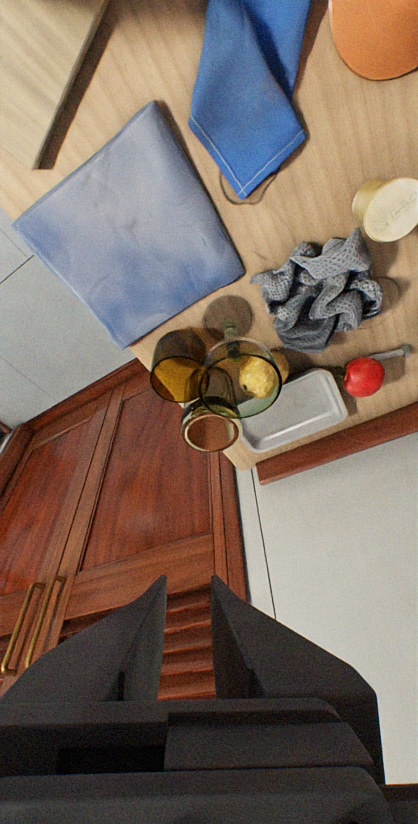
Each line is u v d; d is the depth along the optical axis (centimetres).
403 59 26.8
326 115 30.4
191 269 39.0
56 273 39.1
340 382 49.0
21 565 111.9
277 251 38.5
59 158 32.0
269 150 31.2
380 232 32.0
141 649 7.7
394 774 35.2
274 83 27.4
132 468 113.3
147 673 8.5
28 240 36.4
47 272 126.3
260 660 6.5
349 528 53.8
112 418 144.2
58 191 33.3
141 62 27.7
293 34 26.0
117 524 98.8
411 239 38.0
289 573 54.4
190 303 41.9
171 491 95.3
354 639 44.3
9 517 139.0
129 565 84.5
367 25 25.0
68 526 110.0
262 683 5.8
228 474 74.5
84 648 7.0
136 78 28.4
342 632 45.5
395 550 48.4
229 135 31.0
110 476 117.5
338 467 61.9
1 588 109.7
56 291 131.5
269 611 52.3
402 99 29.7
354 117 30.5
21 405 173.2
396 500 52.7
